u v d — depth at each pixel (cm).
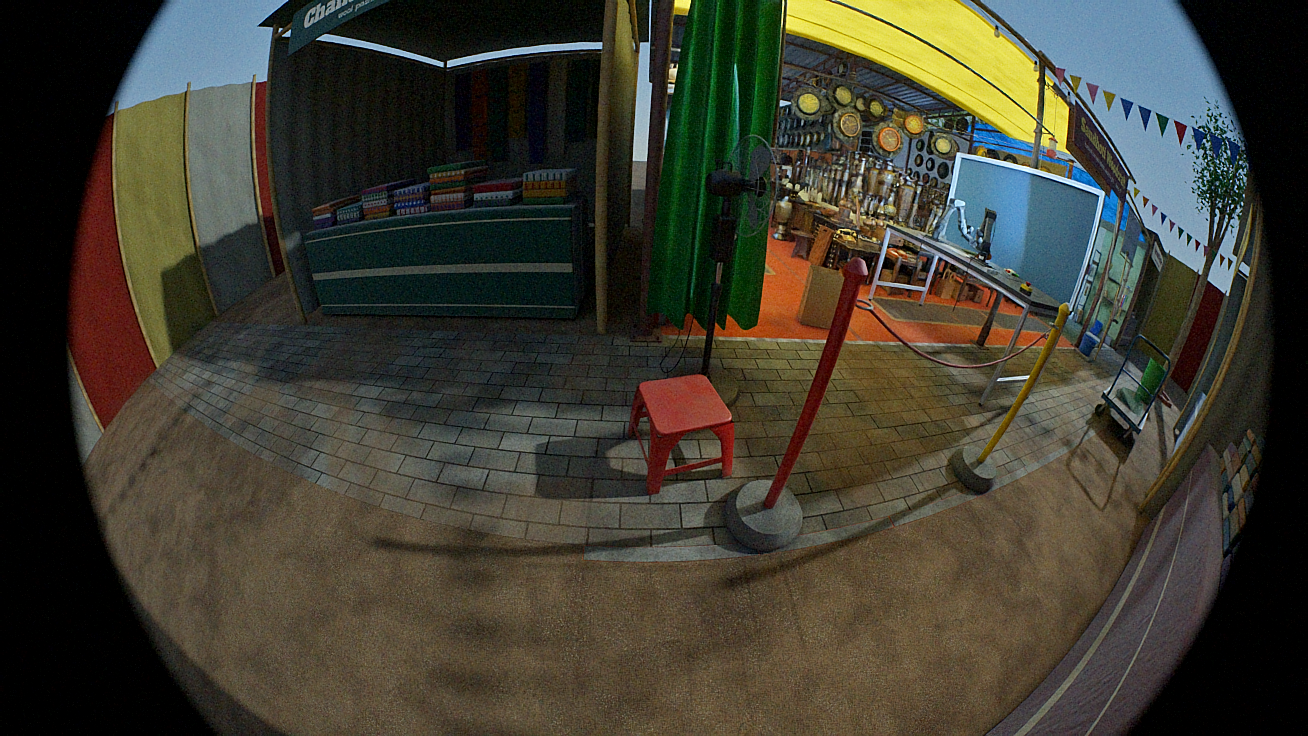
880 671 58.6
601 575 91.7
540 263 211.4
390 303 213.7
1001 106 252.9
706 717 53.7
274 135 118.1
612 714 53.1
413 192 187.9
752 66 129.6
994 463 120.2
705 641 74.6
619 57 221.2
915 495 118.9
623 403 166.3
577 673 62.7
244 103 139.8
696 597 87.5
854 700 52.3
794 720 50.4
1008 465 125.5
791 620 79.4
